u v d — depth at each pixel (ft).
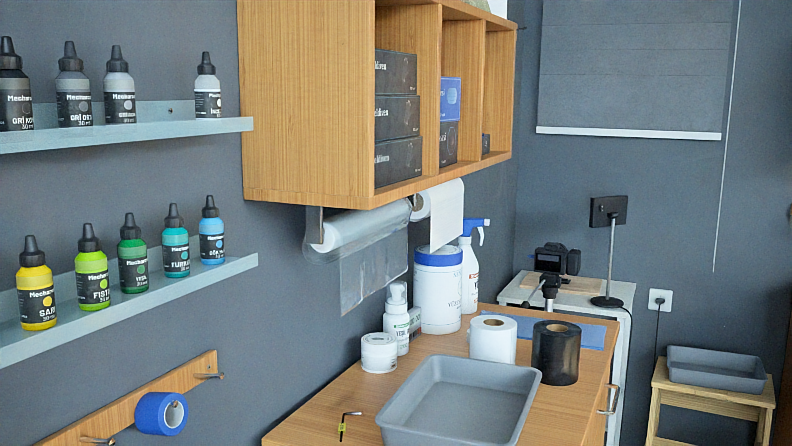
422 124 3.721
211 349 3.129
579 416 3.715
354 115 2.930
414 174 3.653
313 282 3.967
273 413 3.681
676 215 7.918
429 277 4.867
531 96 8.341
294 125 3.060
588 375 4.255
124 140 2.528
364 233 3.757
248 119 3.154
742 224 7.648
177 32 2.735
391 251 5.013
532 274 8.372
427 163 3.752
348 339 4.470
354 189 2.997
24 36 2.101
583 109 8.050
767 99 7.316
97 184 2.428
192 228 2.932
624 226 8.180
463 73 4.449
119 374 2.607
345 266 4.335
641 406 8.498
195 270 2.975
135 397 2.644
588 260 8.432
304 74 2.991
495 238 7.849
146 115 2.620
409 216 4.638
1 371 2.130
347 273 4.370
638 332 8.345
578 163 8.263
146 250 2.431
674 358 7.901
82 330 2.421
